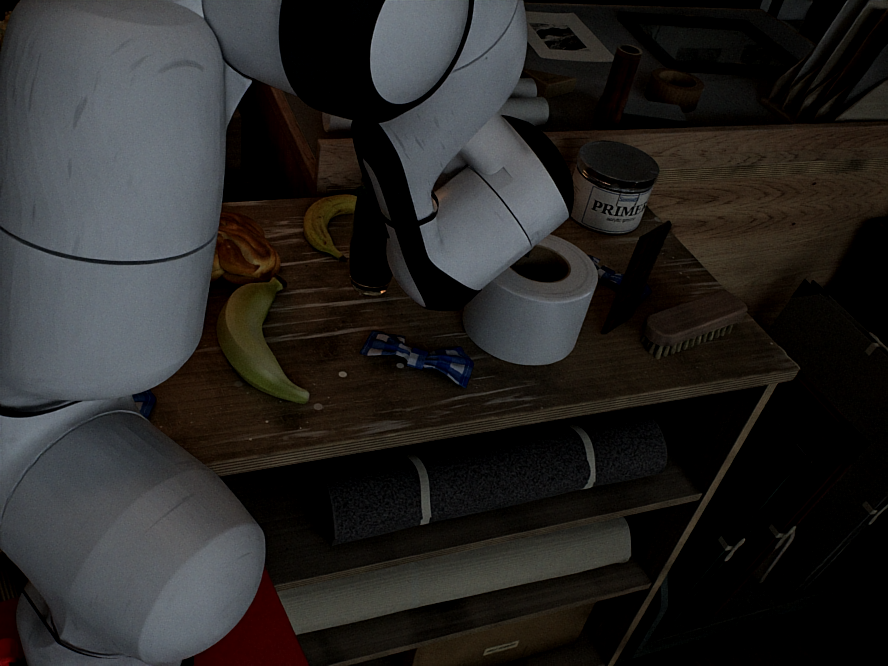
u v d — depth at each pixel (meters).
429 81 0.399
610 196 1.304
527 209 0.739
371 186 0.657
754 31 2.180
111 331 0.405
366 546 1.170
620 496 1.309
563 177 0.747
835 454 1.478
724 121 1.759
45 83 0.350
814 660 1.858
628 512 1.299
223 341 0.983
